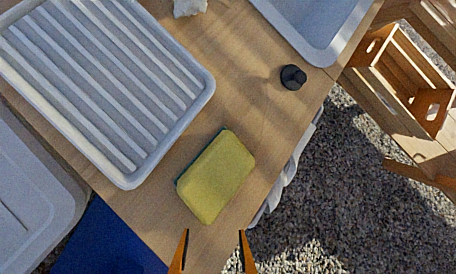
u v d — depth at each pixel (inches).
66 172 14.74
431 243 46.84
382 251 43.41
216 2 15.84
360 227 43.35
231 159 12.07
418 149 40.65
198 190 11.23
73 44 12.17
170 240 11.47
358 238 42.58
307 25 22.42
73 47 12.39
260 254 37.16
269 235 38.64
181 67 13.48
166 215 11.70
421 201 48.98
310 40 19.62
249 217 12.80
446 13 21.77
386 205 46.70
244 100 14.54
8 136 14.02
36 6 12.35
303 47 16.55
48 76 11.70
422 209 48.56
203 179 11.43
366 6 19.55
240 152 12.30
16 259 12.68
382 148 49.54
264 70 15.51
